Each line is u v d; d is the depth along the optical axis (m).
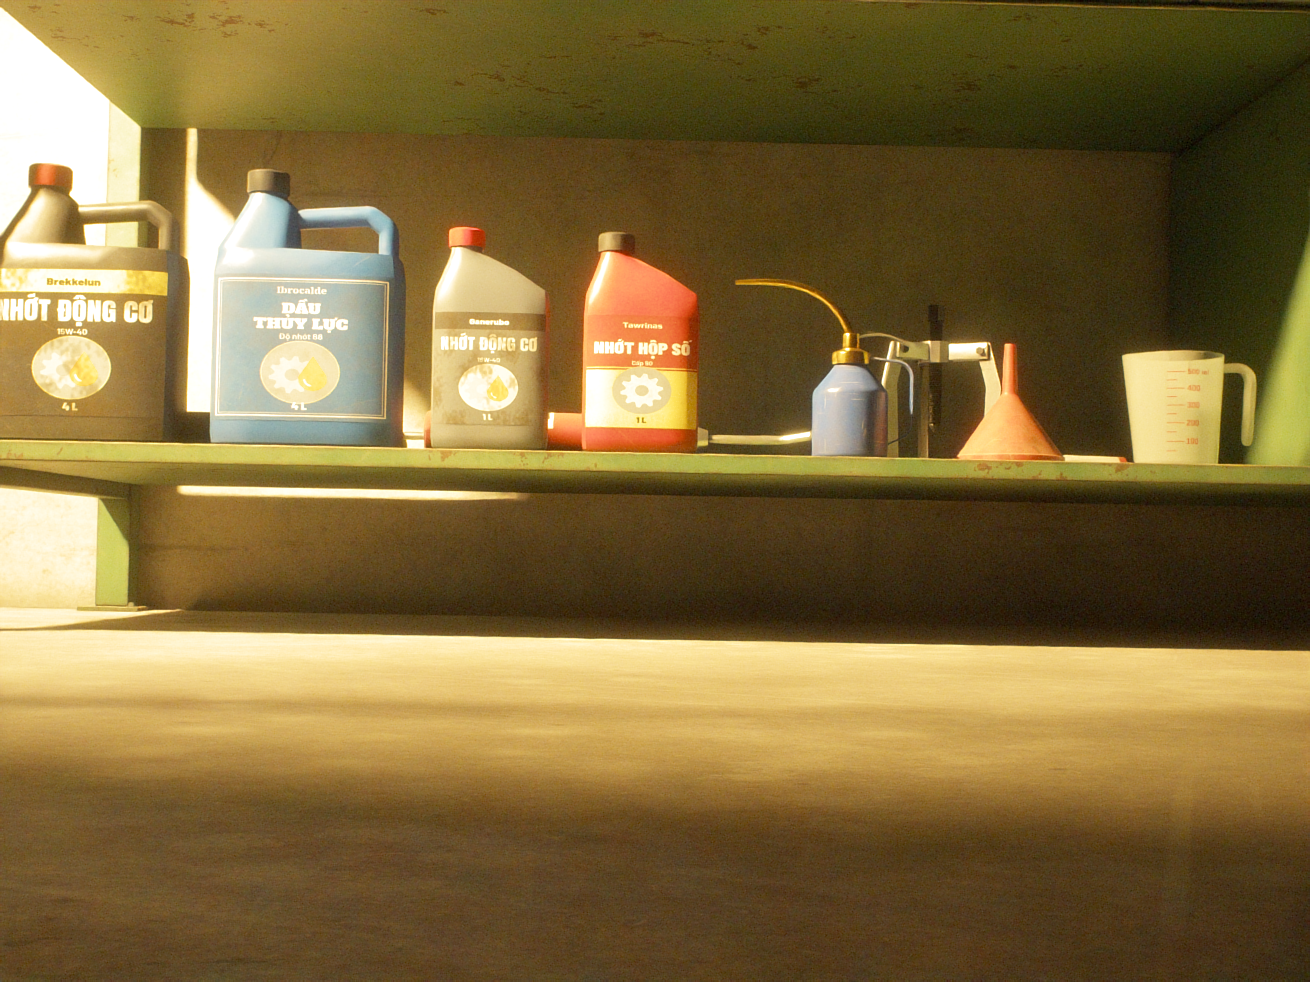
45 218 1.726
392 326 1.725
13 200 2.356
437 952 0.379
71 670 1.198
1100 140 2.265
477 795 0.623
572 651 1.541
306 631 1.818
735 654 1.541
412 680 1.165
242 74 2.025
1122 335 2.388
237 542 2.350
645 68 1.969
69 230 1.734
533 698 1.040
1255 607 2.382
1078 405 2.384
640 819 0.574
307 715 0.908
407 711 0.941
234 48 1.920
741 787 0.658
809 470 1.702
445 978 0.356
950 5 1.725
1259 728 0.934
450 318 1.715
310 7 1.769
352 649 1.509
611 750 0.773
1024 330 2.385
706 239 2.378
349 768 0.693
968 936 0.405
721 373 2.373
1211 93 2.029
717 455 1.701
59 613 2.164
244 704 0.965
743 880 0.470
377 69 1.993
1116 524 2.381
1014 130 2.221
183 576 2.347
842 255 2.382
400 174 2.370
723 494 2.264
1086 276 2.390
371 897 0.437
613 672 1.279
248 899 0.432
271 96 2.121
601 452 1.698
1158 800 0.643
